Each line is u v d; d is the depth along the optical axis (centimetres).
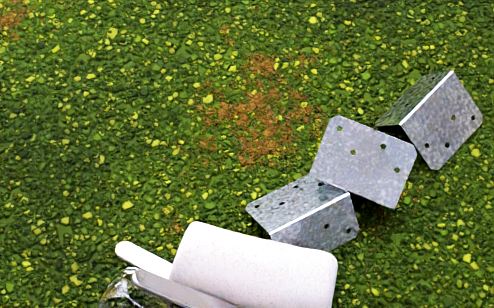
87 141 72.1
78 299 65.7
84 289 66.0
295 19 78.3
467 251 68.0
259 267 61.3
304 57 76.4
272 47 76.8
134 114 73.4
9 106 73.5
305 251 62.7
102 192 69.9
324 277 61.0
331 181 67.2
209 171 70.9
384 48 77.0
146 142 72.1
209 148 71.9
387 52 76.8
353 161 66.5
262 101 74.2
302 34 77.5
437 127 71.3
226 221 68.9
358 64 76.1
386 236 68.5
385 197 66.3
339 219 67.1
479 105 74.3
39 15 78.0
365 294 66.2
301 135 72.7
